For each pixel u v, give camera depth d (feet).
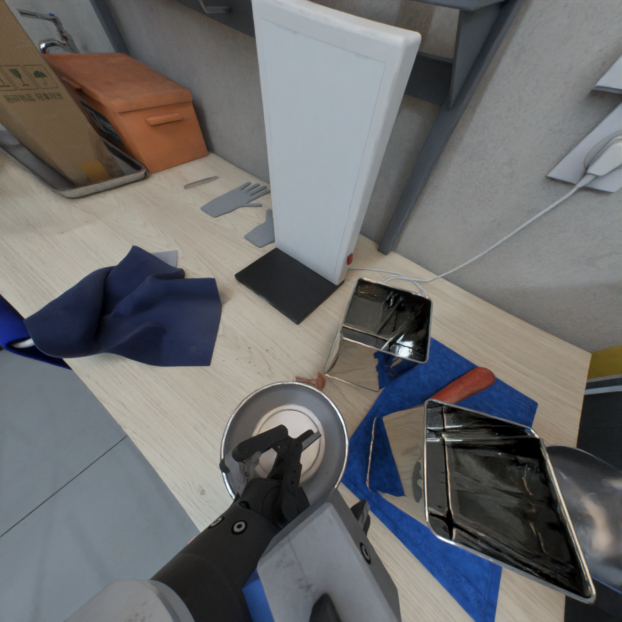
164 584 0.324
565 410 1.441
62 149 2.030
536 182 1.302
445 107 1.217
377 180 1.818
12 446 3.283
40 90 1.827
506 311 1.872
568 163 1.186
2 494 3.043
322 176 1.179
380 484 0.983
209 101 2.396
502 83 1.173
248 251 1.970
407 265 2.026
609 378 1.735
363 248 2.101
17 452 3.251
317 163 1.148
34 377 3.740
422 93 1.250
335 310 1.708
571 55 1.044
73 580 2.716
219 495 1.092
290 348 1.518
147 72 2.437
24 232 1.879
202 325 1.552
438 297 1.853
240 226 2.138
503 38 1.068
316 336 1.581
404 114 1.455
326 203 1.280
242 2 1.547
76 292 1.383
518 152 1.271
